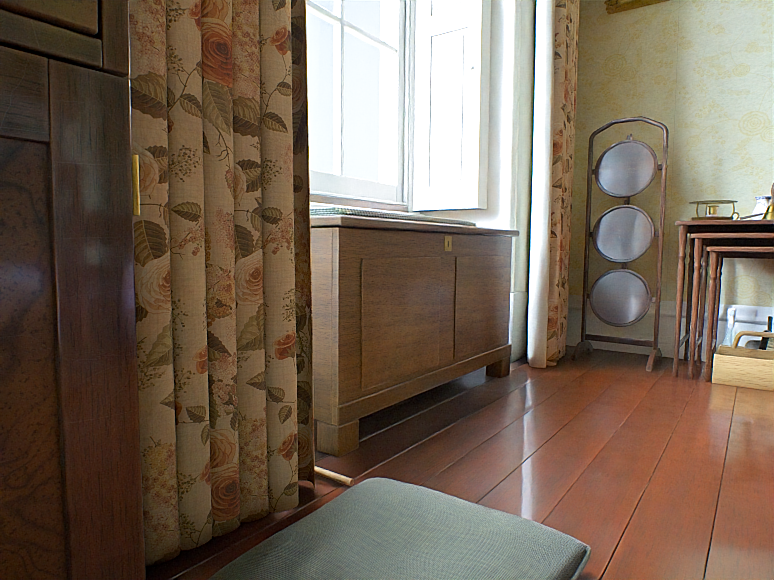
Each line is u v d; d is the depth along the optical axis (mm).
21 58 316
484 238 1630
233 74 764
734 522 848
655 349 2013
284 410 848
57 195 338
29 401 338
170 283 708
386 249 1211
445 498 780
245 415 810
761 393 1625
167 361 703
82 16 343
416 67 2146
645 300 2024
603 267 2333
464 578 584
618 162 2057
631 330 2255
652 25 2152
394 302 1241
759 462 1091
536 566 621
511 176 2002
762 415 1406
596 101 2306
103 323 367
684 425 1325
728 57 2000
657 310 2001
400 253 1258
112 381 374
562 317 2096
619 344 2289
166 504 712
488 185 2054
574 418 1378
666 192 2162
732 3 1979
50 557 353
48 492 350
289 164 826
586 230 2143
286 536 672
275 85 802
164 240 690
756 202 1977
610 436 1245
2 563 329
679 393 1622
